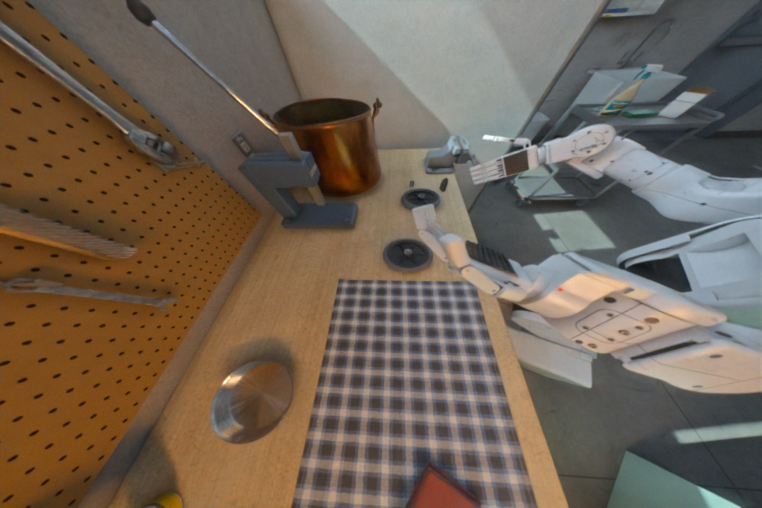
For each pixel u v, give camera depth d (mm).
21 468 214
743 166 2146
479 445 318
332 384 378
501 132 1011
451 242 113
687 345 155
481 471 300
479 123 972
